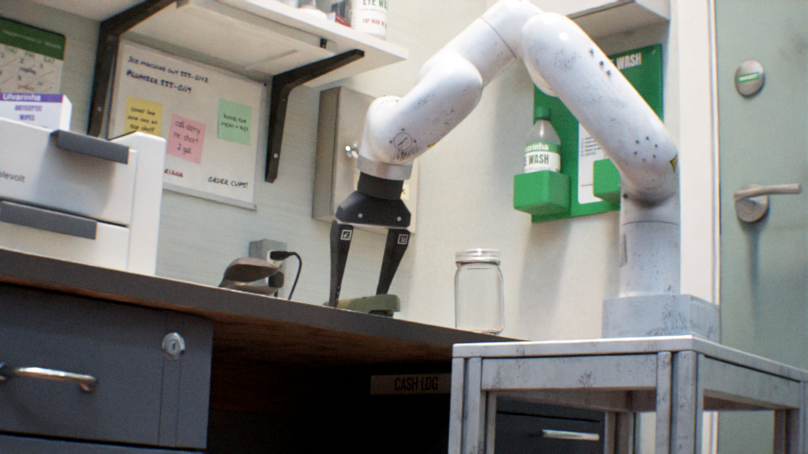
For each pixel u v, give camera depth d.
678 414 1.259
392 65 2.568
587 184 2.225
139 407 1.400
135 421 1.394
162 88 2.142
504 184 2.386
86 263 1.440
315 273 2.358
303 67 2.267
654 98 2.145
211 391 2.110
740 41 2.039
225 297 1.462
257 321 1.527
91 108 2.033
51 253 1.406
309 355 1.942
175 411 1.435
